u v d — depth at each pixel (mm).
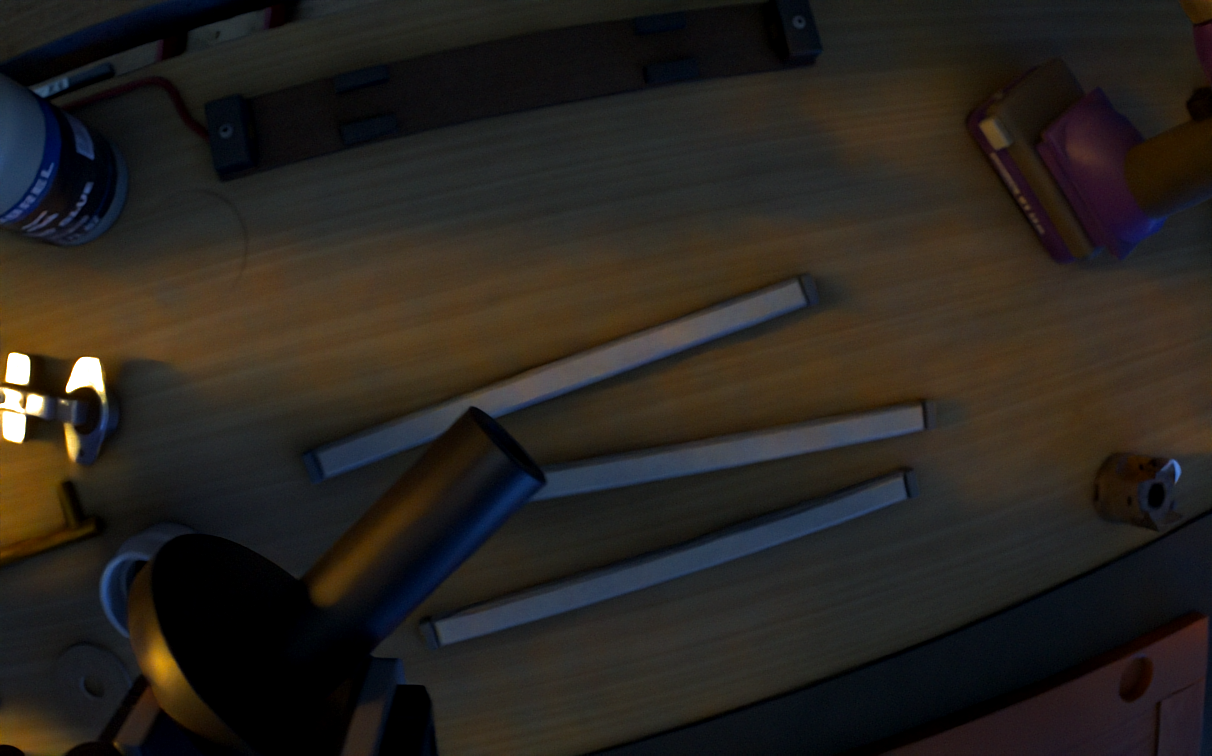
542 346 503
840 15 522
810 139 521
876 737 534
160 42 728
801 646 530
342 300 487
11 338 457
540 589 498
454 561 166
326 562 166
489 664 504
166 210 470
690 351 514
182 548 171
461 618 489
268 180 478
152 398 472
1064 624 553
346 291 487
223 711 140
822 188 523
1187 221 566
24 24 431
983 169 538
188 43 781
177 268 472
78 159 388
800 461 526
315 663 163
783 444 511
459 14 490
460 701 502
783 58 503
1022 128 493
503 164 497
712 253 515
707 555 507
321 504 488
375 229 488
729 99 514
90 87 459
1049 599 550
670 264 511
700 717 522
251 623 172
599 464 497
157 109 467
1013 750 530
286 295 482
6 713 460
